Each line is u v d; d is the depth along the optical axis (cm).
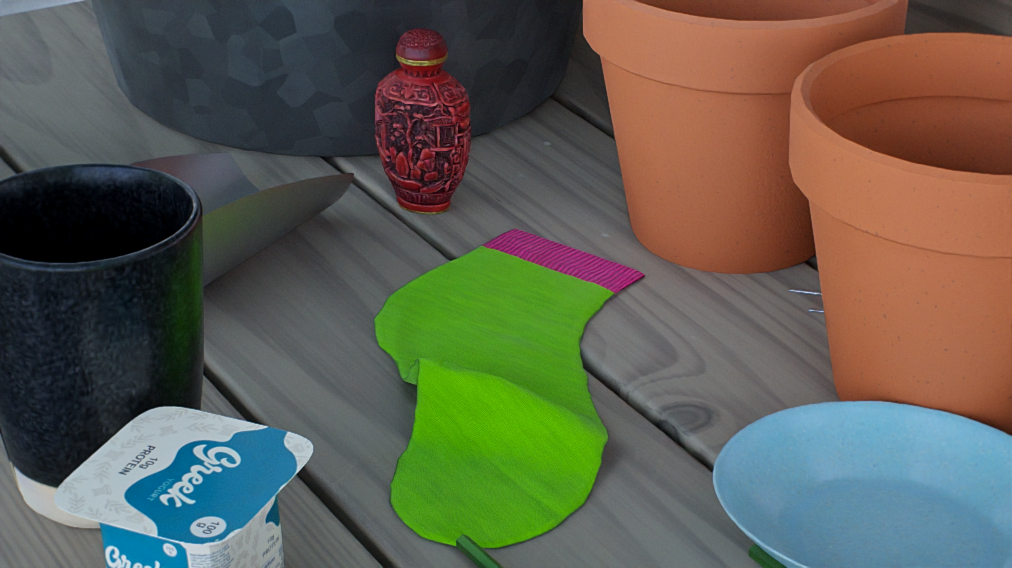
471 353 82.3
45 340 67.5
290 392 80.1
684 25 81.7
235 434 67.6
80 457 69.8
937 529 71.7
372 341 83.5
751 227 87.0
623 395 80.9
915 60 80.3
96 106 103.2
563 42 102.3
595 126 102.7
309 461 76.0
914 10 96.4
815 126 73.0
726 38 81.4
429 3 93.7
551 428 75.8
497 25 96.5
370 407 79.2
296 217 88.4
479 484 74.3
